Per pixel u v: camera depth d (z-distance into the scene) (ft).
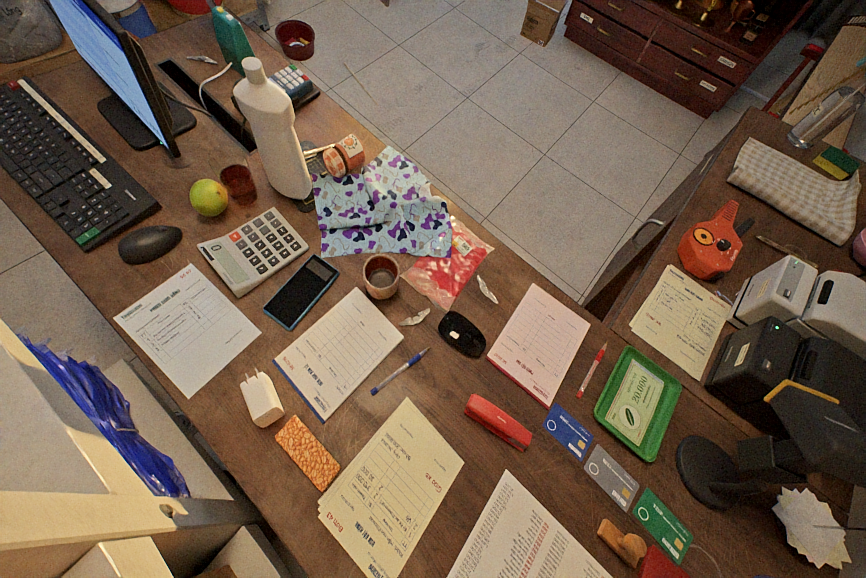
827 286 2.420
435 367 2.322
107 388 2.651
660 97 8.009
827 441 1.588
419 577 1.854
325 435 2.081
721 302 2.779
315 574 1.817
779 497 2.147
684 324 2.663
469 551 1.921
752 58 6.836
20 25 4.684
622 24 8.272
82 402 2.252
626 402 2.333
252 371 2.192
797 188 3.368
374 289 2.328
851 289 2.400
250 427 2.061
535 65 8.090
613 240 6.198
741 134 3.658
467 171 6.542
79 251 2.407
